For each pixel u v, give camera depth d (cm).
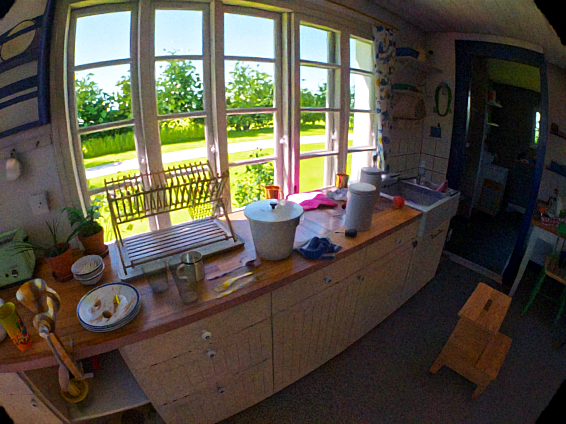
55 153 84.2
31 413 44.0
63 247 80.0
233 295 79.1
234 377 92.8
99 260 83.1
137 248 103.6
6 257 65.8
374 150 195.1
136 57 96.3
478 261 227.6
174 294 78.6
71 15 70.4
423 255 162.2
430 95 218.9
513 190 344.7
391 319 171.9
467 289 191.0
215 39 108.3
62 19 63.8
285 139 149.4
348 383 128.0
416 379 123.2
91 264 83.4
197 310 72.5
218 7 102.5
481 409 90.6
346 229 119.3
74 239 101.1
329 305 111.9
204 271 90.6
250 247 106.0
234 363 89.9
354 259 111.0
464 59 176.3
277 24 127.1
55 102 76.3
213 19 104.6
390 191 196.0
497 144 388.8
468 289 190.8
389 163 200.7
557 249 167.8
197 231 108.8
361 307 131.4
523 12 71.7
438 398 107.7
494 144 394.2
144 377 69.1
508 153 373.3
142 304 73.2
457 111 199.5
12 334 43.4
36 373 53.5
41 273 81.8
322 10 128.4
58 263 75.8
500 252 238.3
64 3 60.4
